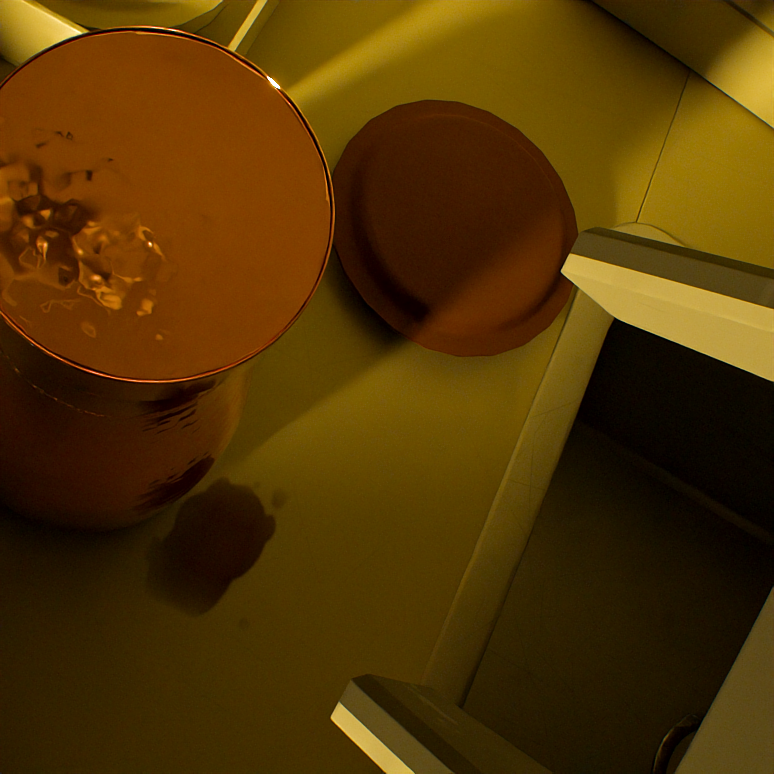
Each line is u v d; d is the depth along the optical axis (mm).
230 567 396
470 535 432
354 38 468
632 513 657
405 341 442
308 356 426
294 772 386
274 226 225
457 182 445
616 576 643
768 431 577
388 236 429
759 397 551
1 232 205
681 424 609
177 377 211
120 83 221
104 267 211
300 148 232
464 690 415
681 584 658
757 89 522
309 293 224
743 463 620
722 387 558
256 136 229
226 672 387
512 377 455
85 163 214
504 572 431
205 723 380
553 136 492
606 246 159
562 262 458
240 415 336
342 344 432
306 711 393
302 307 223
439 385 443
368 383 432
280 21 457
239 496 403
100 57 220
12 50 400
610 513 652
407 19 480
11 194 207
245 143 227
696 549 667
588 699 618
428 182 440
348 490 419
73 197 212
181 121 223
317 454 418
